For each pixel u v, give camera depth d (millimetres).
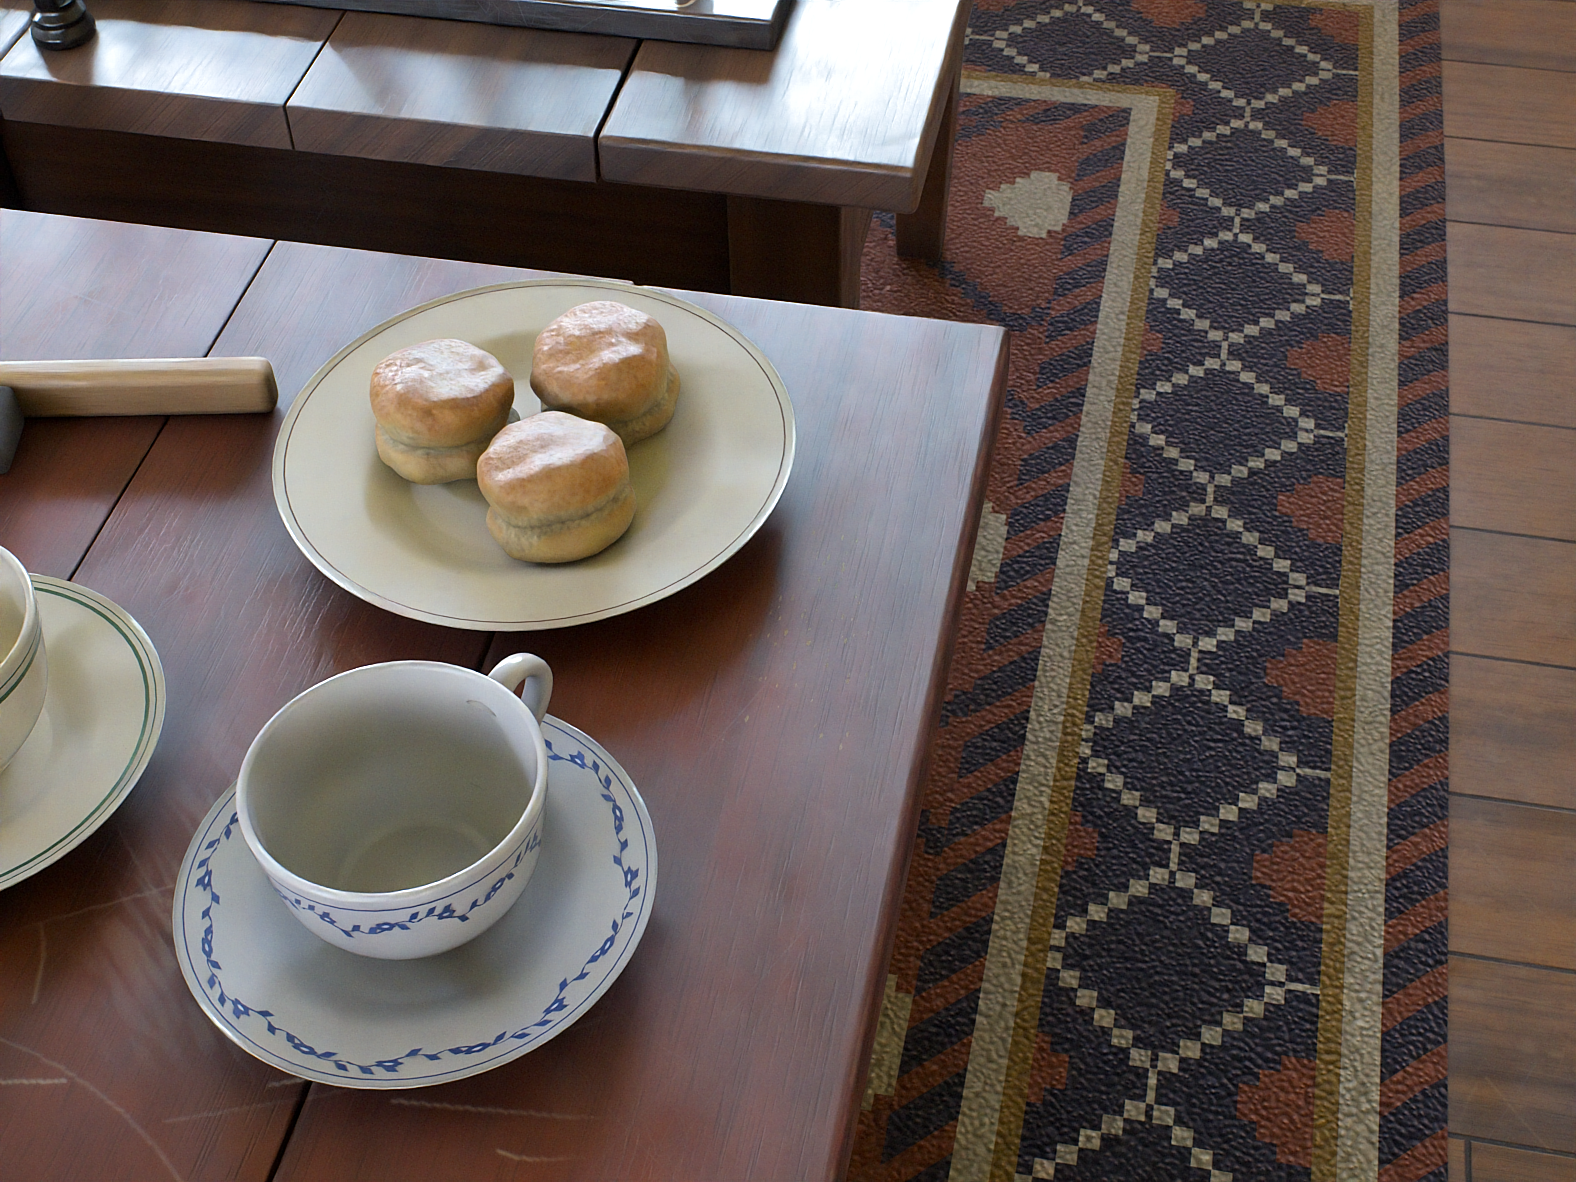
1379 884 1134
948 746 1205
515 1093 607
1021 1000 1088
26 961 641
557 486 718
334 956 632
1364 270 1499
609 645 727
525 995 612
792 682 714
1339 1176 1017
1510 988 1094
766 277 993
